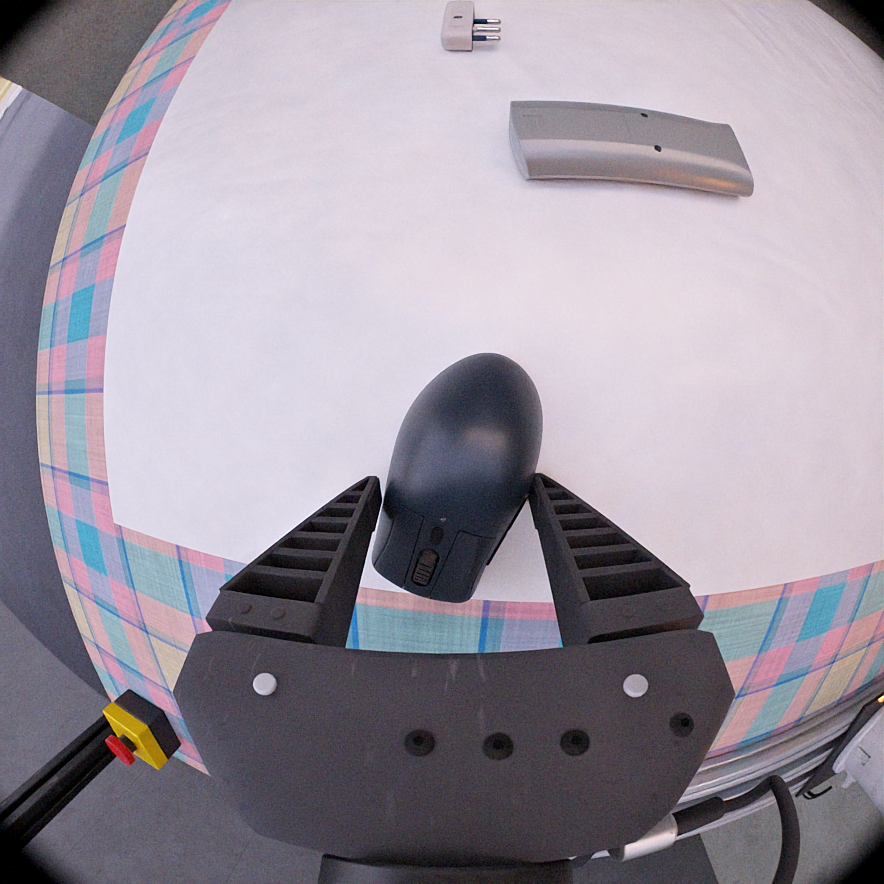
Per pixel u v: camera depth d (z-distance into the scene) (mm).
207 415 202
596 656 71
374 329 186
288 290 189
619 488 182
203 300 195
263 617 90
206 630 225
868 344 148
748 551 177
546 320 177
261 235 187
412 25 157
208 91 177
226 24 165
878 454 155
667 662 65
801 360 160
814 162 134
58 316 216
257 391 197
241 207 186
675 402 174
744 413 169
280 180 182
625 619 86
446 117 168
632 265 169
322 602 97
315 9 159
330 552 120
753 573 178
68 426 225
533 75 157
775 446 169
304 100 173
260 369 195
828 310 152
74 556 244
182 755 268
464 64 160
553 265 173
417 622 203
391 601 203
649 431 177
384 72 166
